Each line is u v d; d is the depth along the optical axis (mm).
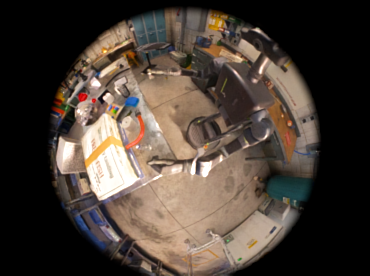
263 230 574
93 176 248
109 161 268
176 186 1220
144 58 1571
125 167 303
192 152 1318
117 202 1088
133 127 418
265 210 924
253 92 213
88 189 831
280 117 543
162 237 1006
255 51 454
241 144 378
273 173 1214
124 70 529
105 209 1014
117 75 532
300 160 526
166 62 1702
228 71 255
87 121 368
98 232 791
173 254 893
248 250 420
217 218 1130
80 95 301
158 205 1147
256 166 1322
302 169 487
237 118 366
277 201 972
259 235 544
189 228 1080
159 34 1004
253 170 1307
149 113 463
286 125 536
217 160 425
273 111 542
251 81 215
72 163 519
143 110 465
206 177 1262
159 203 1155
